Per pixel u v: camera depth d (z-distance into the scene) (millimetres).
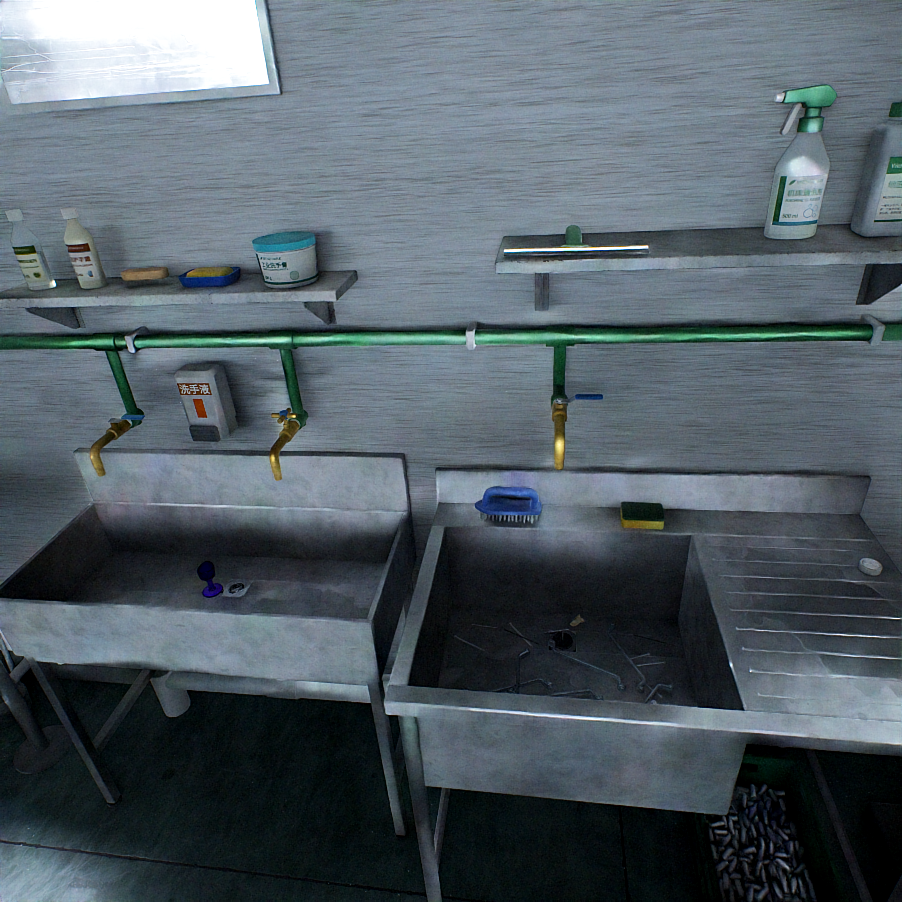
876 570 1276
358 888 1614
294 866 1671
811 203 1073
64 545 1666
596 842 1675
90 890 1651
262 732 2033
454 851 1678
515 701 1077
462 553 1560
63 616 1428
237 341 1425
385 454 1583
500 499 1543
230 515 1721
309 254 1266
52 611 1425
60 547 1653
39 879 1683
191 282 1311
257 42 1168
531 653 1508
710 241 1135
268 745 1990
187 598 1652
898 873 1482
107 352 1491
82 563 1732
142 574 1750
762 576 1301
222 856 1705
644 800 1173
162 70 1215
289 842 1726
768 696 1053
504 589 1600
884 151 1019
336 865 1666
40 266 1372
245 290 1278
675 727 1021
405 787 1841
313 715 2077
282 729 2038
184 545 1803
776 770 1677
